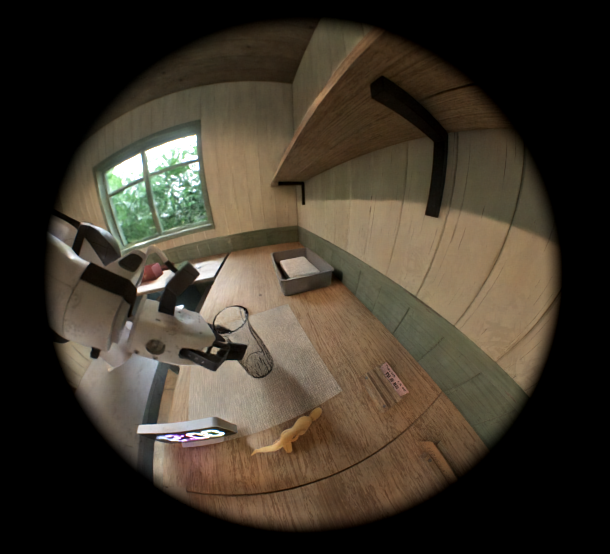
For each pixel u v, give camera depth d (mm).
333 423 178
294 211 1172
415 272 269
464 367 138
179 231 923
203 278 723
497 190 67
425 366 237
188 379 233
